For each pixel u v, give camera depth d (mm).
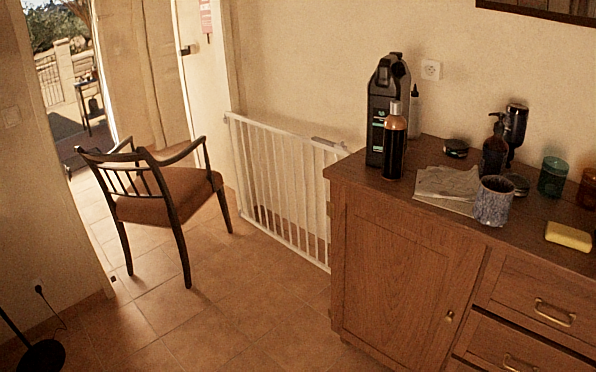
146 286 1776
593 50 711
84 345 1376
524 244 667
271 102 1835
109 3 2598
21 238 1233
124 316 1574
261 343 1460
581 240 613
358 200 986
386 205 917
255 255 1999
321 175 1774
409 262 936
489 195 704
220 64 1849
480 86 1032
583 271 563
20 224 1218
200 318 1588
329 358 1377
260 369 1338
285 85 1706
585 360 609
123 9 2725
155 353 1388
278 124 1864
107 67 2816
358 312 1202
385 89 893
